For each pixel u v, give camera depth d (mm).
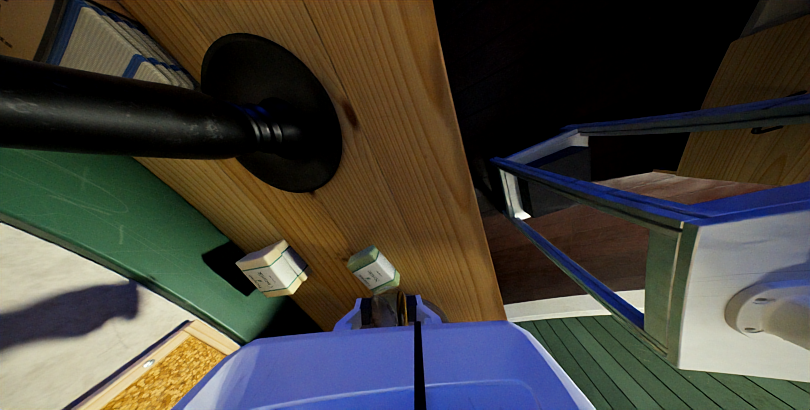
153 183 267
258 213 290
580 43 816
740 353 411
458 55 856
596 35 805
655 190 1064
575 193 488
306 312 410
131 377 217
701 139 840
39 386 196
